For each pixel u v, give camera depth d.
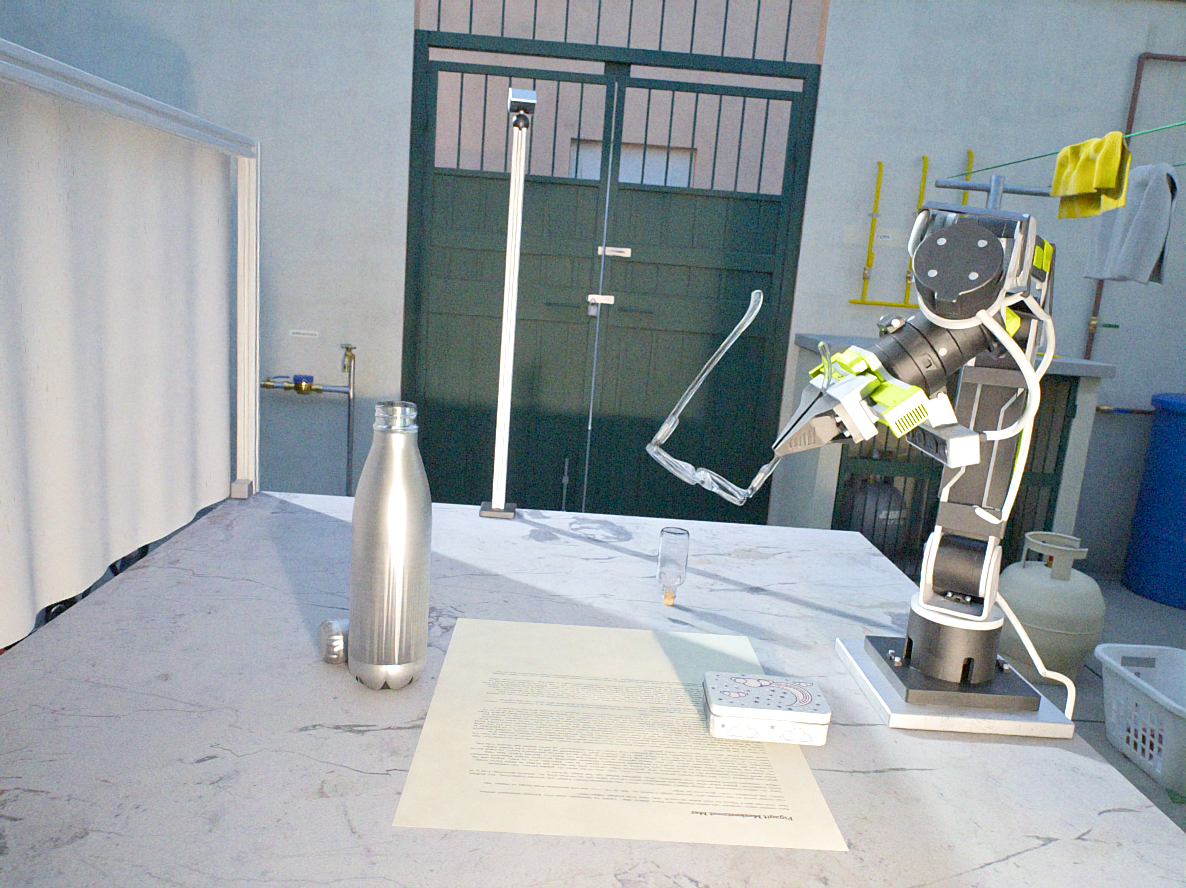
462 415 4.405
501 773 0.790
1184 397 4.139
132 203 1.176
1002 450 0.945
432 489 4.474
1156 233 2.484
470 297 4.284
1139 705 2.583
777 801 0.781
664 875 0.674
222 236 1.472
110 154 1.121
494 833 0.707
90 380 1.106
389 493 0.873
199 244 1.402
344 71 4.049
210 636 1.017
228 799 0.724
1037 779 0.851
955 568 0.952
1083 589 3.057
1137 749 2.610
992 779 0.844
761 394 4.404
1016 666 3.170
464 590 1.218
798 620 1.204
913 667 0.999
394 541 0.879
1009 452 0.941
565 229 4.244
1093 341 4.357
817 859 0.706
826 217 4.217
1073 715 2.911
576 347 4.352
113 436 1.191
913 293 4.294
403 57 4.042
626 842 0.709
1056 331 4.344
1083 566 4.580
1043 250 0.845
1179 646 3.587
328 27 4.012
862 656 1.058
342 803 0.730
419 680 0.951
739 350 4.372
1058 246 4.265
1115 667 2.653
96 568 1.150
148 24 3.994
